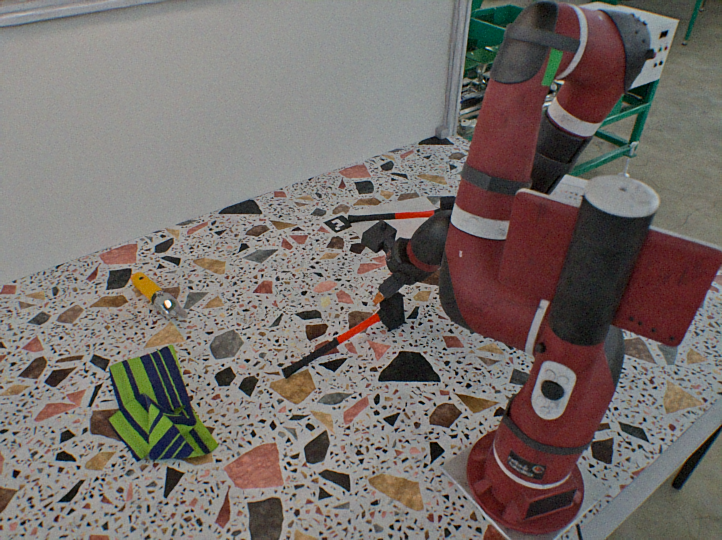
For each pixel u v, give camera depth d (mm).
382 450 1078
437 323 1352
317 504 991
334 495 1005
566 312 730
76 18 1251
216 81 1526
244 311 1383
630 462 1056
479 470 1022
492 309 874
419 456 1067
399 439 1097
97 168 1454
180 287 1453
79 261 1538
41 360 1254
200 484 1020
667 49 3131
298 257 1555
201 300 1414
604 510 985
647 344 1298
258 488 1015
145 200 1581
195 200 1678
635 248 650
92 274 1494
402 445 1086
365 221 1689
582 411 831
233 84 1560
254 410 1150
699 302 681
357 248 1588
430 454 1071
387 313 1295
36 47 1233
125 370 1216
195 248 1587
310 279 1480
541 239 752
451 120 2113
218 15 1437
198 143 1589
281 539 942
